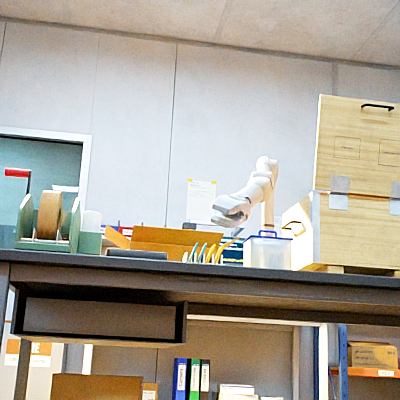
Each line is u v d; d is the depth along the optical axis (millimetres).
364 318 2433
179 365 3674
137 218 4296
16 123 4333
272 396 4126
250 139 4597
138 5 4307
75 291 2152
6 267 1574
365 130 1860
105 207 4279
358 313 2436
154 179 4391
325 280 1674
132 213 4299
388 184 1863
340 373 3723
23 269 1587
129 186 4347
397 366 3891
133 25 4562
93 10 4394
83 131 4399
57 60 4510
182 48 4705
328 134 1839
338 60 4903
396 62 4914
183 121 4547
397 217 1864
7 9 4432
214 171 4483
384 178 1862
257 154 4574
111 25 4576
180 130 4524
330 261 1787
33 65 4469
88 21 4537
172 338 1826
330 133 1840
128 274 1628
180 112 4562
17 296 1770
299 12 4299
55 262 1568
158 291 2041
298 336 4171
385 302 1726
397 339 4375
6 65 4435
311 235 1805
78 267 1616
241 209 1811
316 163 1828
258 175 2017
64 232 1841
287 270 1664
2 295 1554
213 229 4365
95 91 4495
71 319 1793
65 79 4481
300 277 1664
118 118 4469
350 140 1850
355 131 1854
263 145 4602
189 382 3697
